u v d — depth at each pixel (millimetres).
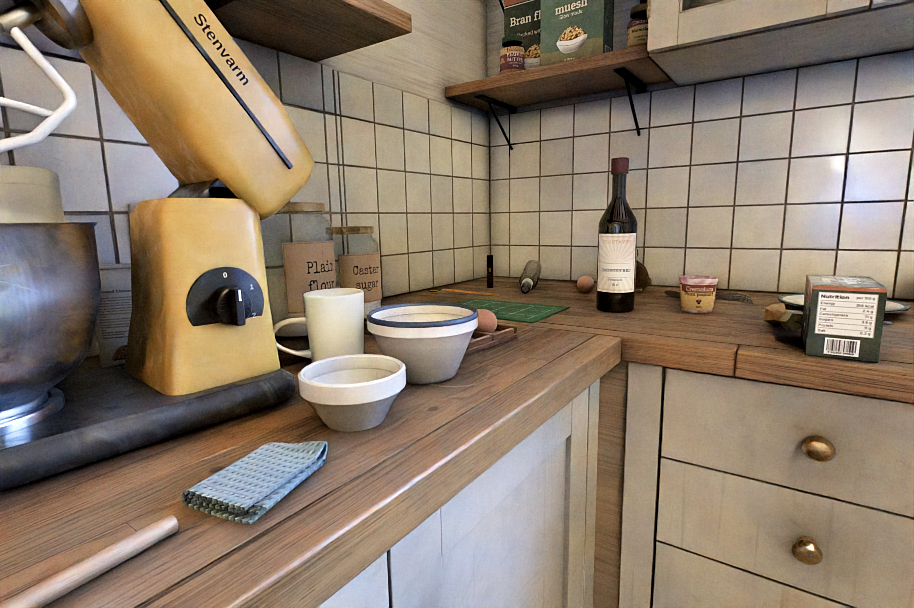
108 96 698
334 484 354
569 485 689
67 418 399
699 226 1232
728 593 756
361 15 769
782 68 1082
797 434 672
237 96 474
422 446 411
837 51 976
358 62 1088
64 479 369
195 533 301
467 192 1461
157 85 431
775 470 694
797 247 1121
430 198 1324
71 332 389
